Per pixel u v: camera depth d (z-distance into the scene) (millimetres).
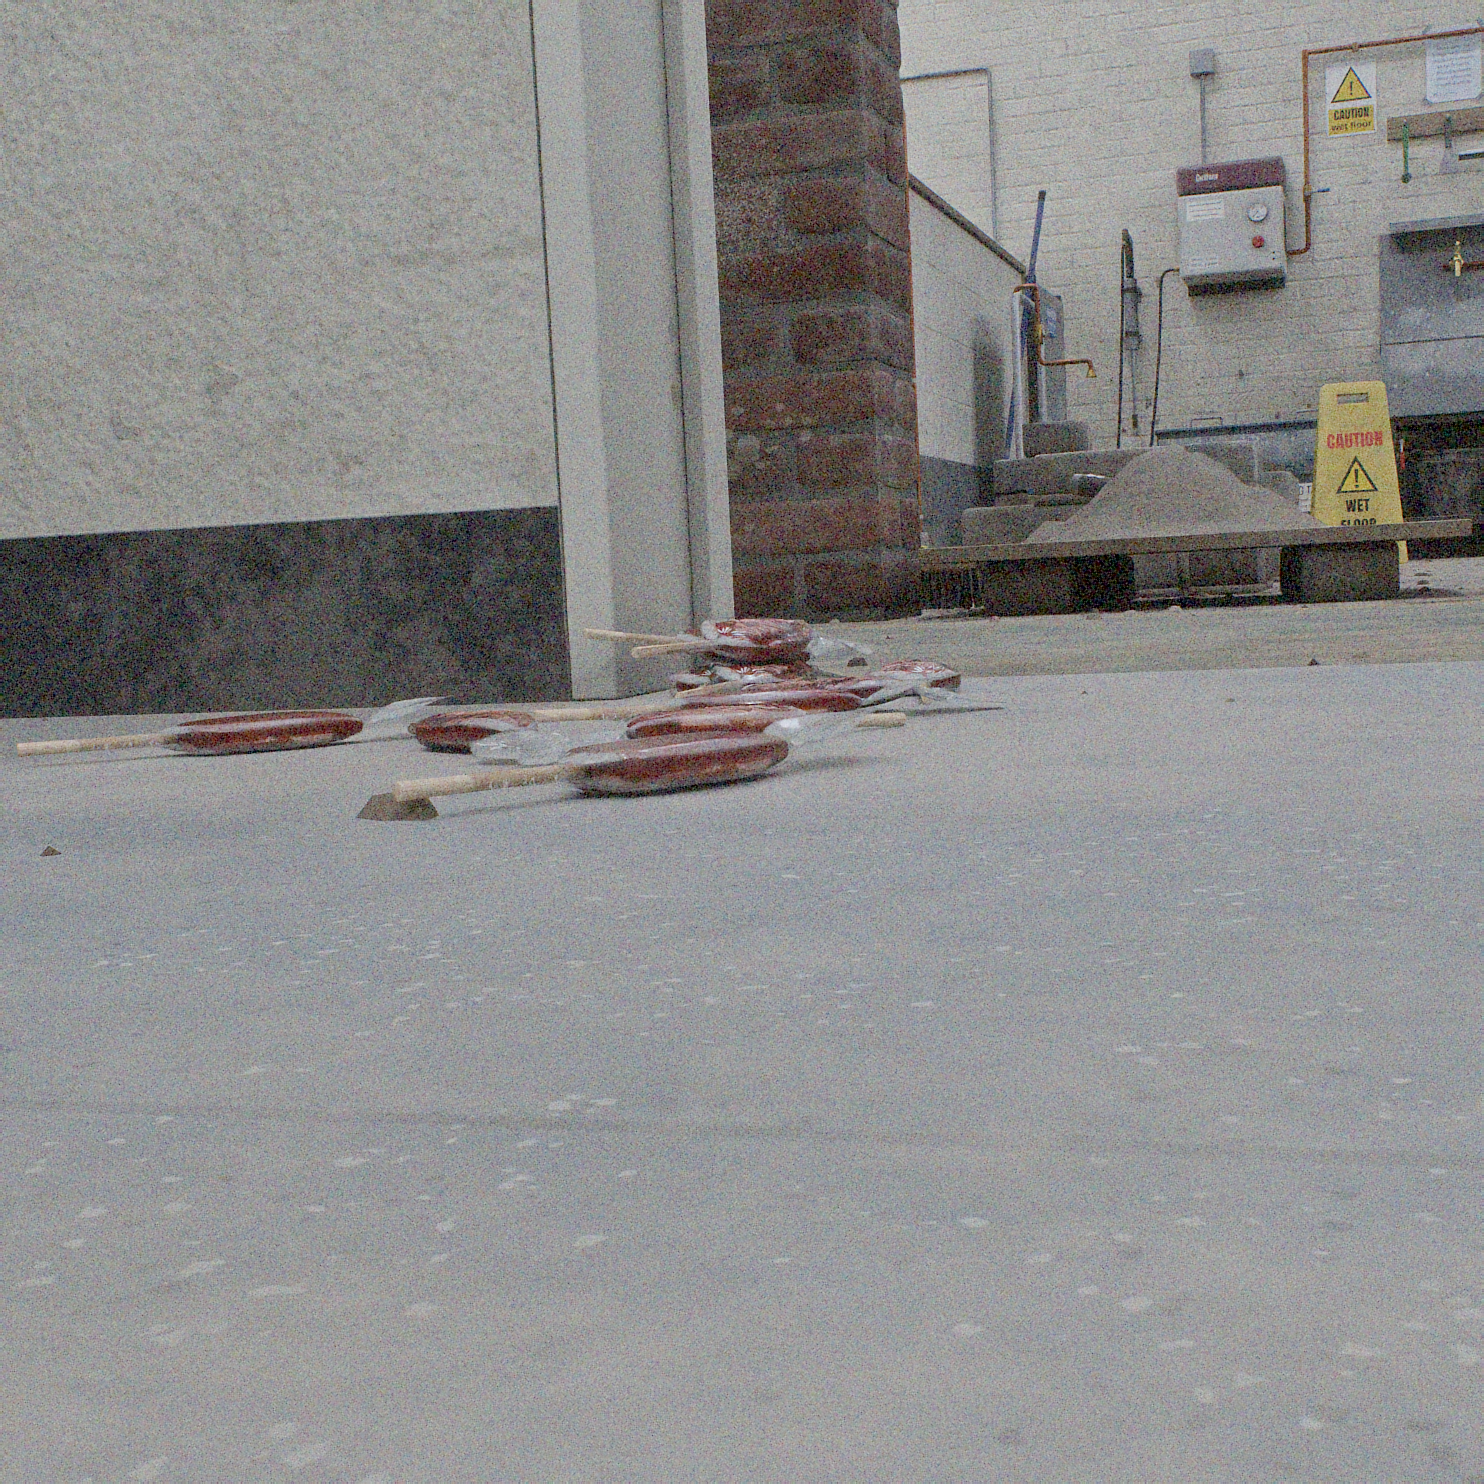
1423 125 8256
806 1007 266
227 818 537
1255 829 416
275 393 1044
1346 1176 183
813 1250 170
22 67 1071
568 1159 201
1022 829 434
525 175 991
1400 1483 123
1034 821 447
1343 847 385
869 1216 178
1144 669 1043
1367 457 6604
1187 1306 154
